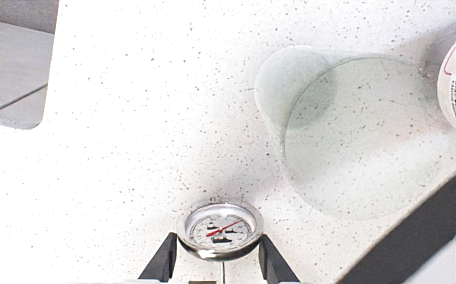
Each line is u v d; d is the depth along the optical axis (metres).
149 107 0.292
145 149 0.299
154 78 0.287
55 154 0.295
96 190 0.304
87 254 0.316
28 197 0.302
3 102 0.407
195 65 0.287
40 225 0.308
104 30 0.277
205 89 0.292
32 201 0.303
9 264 0.314
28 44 0.761
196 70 0.288
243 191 0.313
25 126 0.297
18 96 0.438
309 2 0.282
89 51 0.280
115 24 0.276
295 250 0.328
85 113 0.290
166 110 0.293
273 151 0.307
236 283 0.332
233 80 0.291
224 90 0.293
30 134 0.291
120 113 0.291
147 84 0.288
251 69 0.290
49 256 0.315
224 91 0.293
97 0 0.272
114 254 0.318
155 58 0.284
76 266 0.318
